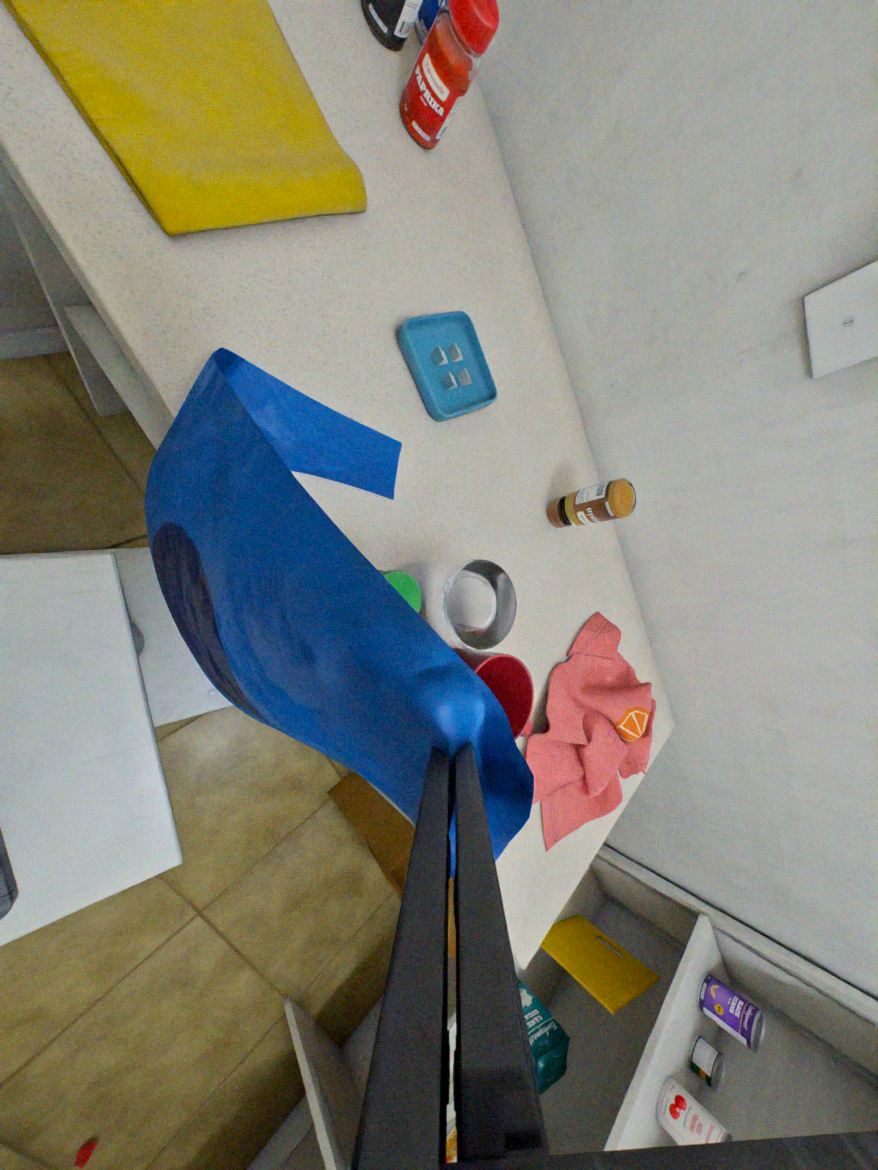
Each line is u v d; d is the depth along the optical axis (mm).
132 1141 931
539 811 491
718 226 356
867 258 308
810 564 441
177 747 979
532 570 480
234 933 1058
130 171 241
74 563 243
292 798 1146
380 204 354
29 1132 828
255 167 277
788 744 576
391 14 334
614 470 546
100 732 251
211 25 267
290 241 308
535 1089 60
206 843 1018
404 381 370
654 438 487
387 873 914
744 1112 842
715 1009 846
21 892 230
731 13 294
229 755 1048
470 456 420
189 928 996
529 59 387
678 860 942
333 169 306
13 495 809
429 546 389
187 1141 997
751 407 406
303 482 315
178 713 970
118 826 256
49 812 237
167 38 253
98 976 893
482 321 429
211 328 276
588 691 520
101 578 251
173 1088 978
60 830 240
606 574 577
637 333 443
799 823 636
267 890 1107
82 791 246
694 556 529
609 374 486
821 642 474
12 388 807
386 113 358
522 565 469
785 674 525
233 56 275
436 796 68
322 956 1202
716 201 349
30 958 828
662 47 325
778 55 290
